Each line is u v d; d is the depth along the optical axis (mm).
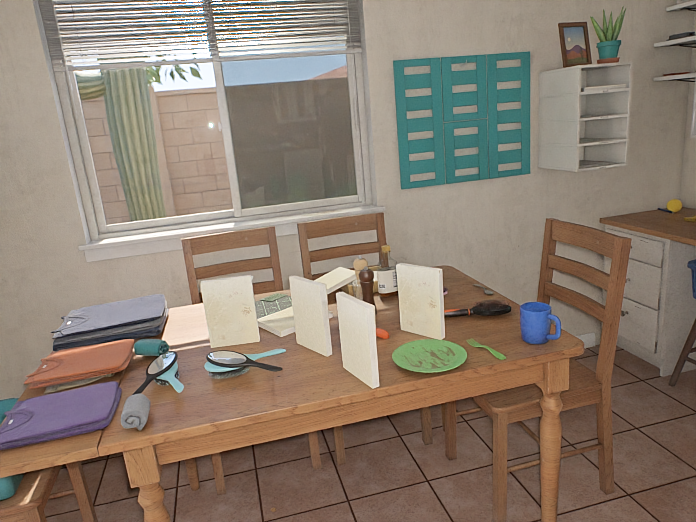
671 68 2752
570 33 2492
